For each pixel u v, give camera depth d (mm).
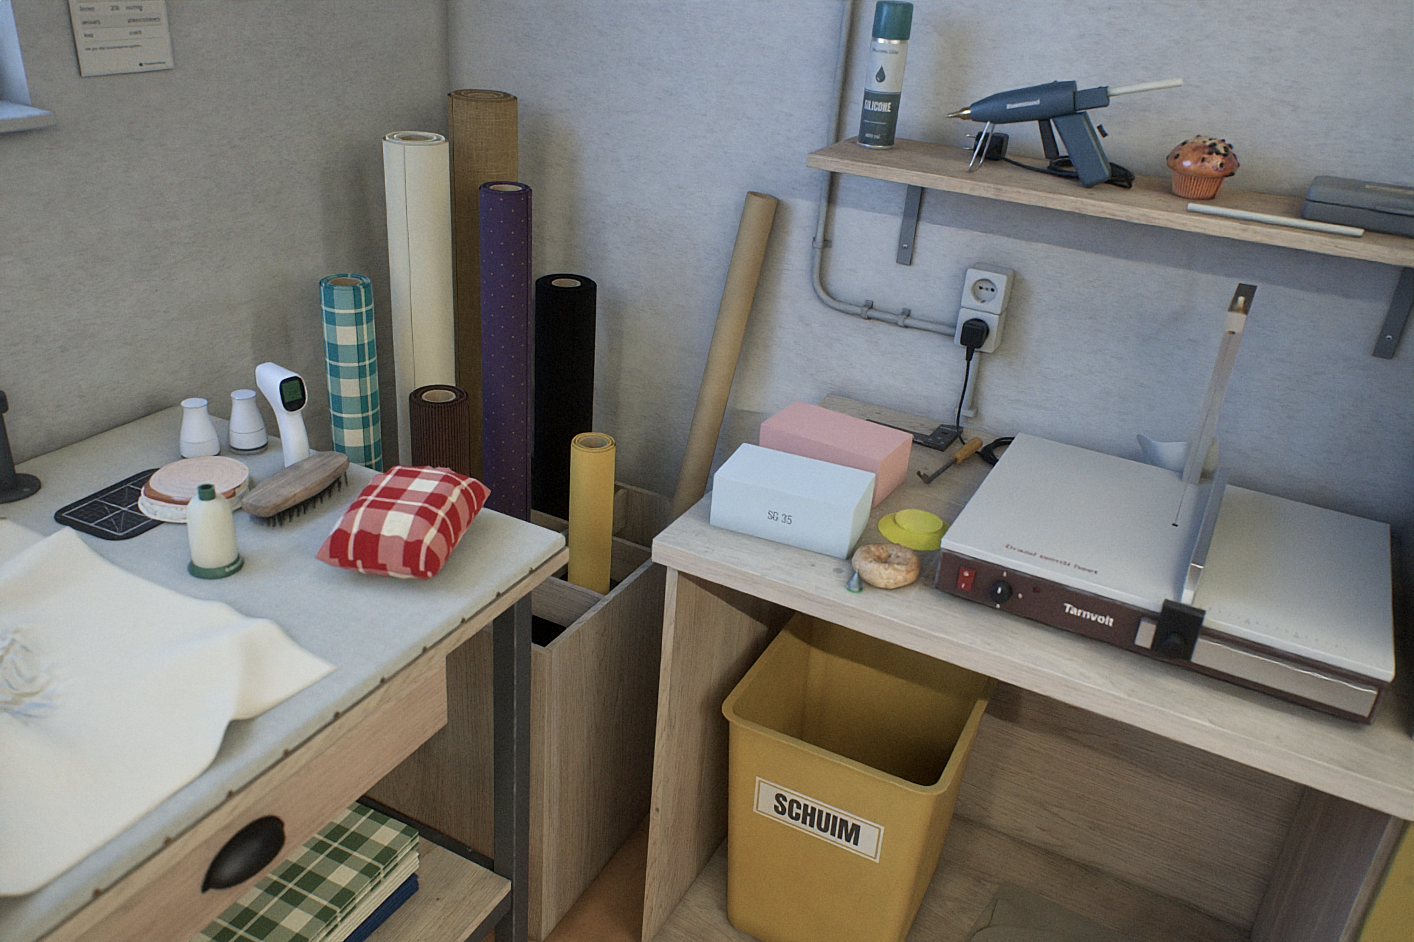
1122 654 1407
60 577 1376
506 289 1888
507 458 2024
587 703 1970
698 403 2130
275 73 1872
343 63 1993
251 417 1697
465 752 1974
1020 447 1727
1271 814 1986
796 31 1889
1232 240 1701
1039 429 1941
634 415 2327
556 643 1821
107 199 1669
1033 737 2150
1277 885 1931
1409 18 1515
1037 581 1417
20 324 1604
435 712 1435
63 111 1580
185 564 1440
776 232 2034
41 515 1522
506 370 1950
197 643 1261
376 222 2164
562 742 1924
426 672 1393
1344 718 1325
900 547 1543
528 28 2119
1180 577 1413
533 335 2374
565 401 2134
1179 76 1657
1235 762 1982
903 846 1739
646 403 2302
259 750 1149
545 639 2374
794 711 2128
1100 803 2134
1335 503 1768
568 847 2059
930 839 1829
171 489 1544
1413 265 1402
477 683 1894
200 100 1762
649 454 2345
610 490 1982
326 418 2184
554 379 2116
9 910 963
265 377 1625
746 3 1911
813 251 2014
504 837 1772
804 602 1494
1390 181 1587
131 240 1720
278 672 1256
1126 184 1648
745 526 1600
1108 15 1670
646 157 2101
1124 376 1844
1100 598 1387
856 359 2051
